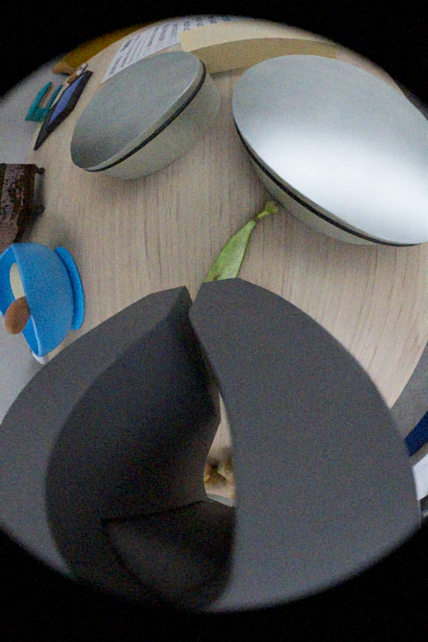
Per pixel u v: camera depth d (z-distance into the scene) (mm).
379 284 65
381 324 70
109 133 53
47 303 105
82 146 61
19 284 105
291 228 75
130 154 61
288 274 82
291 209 65
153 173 87
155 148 64
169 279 107
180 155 77
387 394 76
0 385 205
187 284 104
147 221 100
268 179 55
